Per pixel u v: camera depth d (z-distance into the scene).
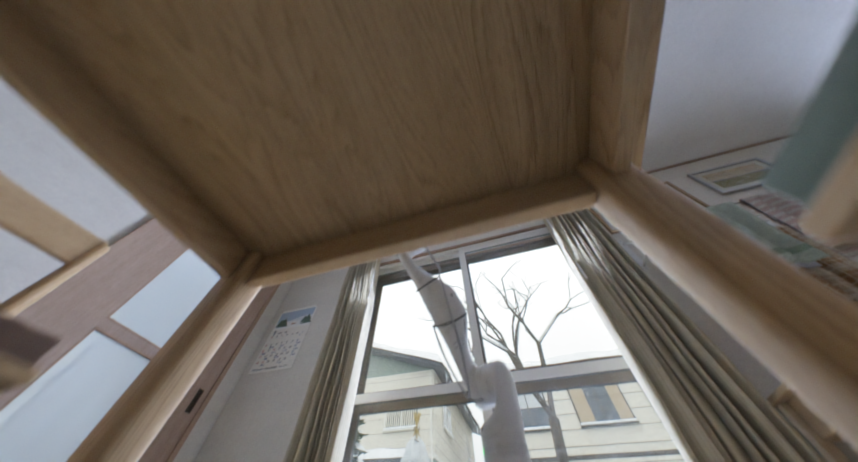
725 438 0.888
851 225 0.121
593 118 0.353
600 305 1.301
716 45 1.695
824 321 0.164
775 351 0.177
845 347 0.152
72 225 0.618
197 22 0.312
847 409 0.147
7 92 1.218
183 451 1.492
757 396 0.923
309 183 0.433
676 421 0.945
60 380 1.135
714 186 1.827
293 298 2.444
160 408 0.323
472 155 0.398
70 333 1.186
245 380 1.866
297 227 0.486
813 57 1.719
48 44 0.323
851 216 0.120
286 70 0.338
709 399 0.978
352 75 0.340
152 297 1.513
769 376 1.027
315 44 0.321
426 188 0.433
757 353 0.191
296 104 0.362
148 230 1.567
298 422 1.388
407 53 0.325
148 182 0.387
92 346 1.247
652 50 0.317
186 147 0.402
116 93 0.360
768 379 1.022
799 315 0.170
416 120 0.370
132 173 0.372
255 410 1.651
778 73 1.775
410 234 0.422
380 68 0.335
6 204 0.541
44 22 0.315
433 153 0.398
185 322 0.401
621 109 0.294
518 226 2.206
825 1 1.559
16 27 0.301
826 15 1.596
